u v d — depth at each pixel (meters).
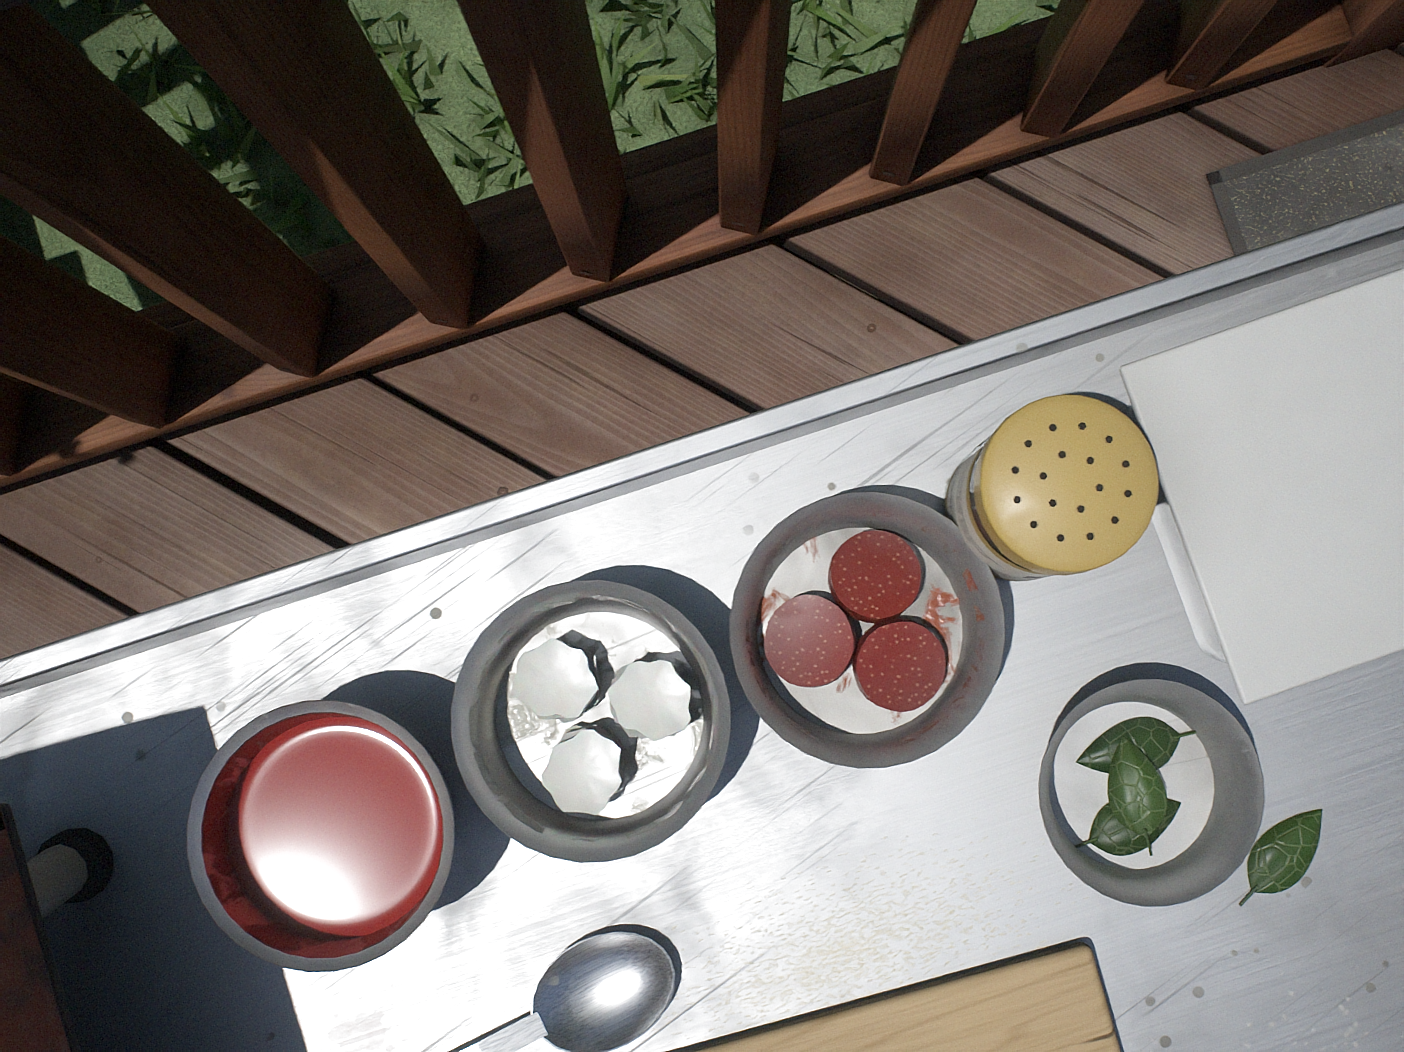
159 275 1.148
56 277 1.275
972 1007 0.732
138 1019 0.748
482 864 0.752
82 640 0.717
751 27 1.061
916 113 1.379
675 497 0.765
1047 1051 0.730
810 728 0.738
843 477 0.765
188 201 1.163
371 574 0.750
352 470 1.654
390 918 0.712
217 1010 0.748
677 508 0.764
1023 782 0.753
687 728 0.752
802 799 0.753
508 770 0.747
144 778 0.756
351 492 1.652
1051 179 1.671
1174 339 0.768
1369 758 0.753
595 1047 0.736
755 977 0.747
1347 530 0.682
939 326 1.677
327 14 0.967
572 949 0.739
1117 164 1.672
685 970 0.748
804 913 0.749
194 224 1.185
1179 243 1.665
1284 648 0.678
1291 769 0.752
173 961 0.750
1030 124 1.564
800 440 0.766
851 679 0.753
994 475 0.633
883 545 0.746
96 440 1.574
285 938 0.698
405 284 1.403
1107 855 0.746
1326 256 0.736
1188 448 0.685
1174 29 1.597
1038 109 1.521
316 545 1.648
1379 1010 0.744
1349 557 0.681
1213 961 0.746
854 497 0.720
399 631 0.761
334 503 1.652
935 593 0.755
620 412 1.656
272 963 0.680
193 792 0.756
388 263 1.326
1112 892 0.711
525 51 0.968
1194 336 0.769
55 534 1.651
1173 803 0.745
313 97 0.974
